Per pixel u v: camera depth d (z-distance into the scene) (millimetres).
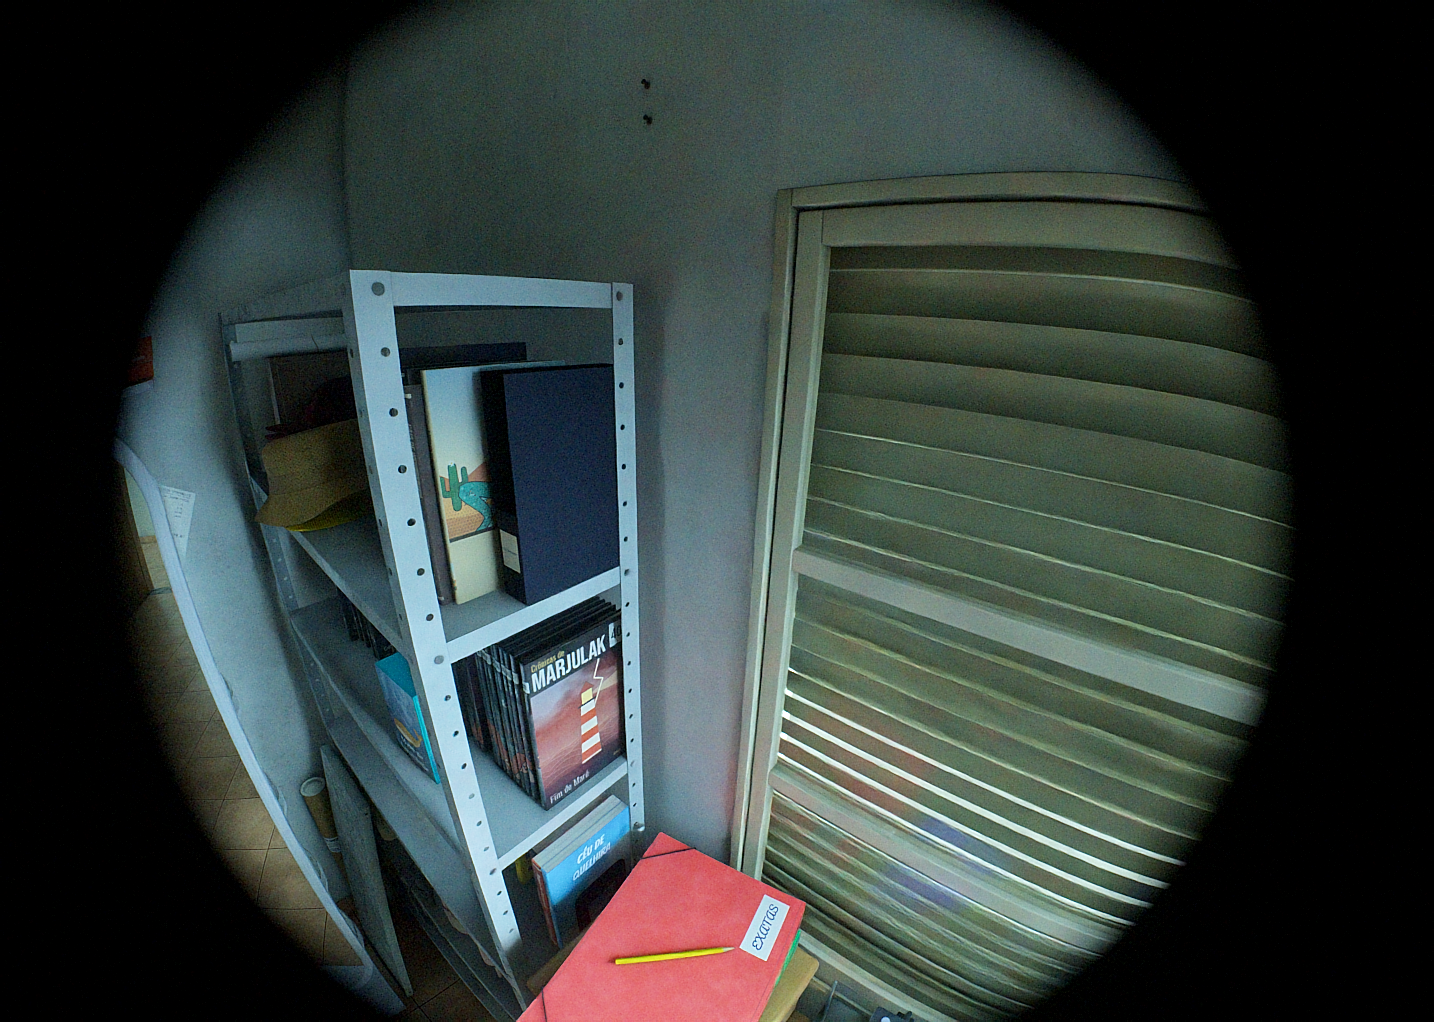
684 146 535
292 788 1373
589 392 573
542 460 547
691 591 714
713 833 838
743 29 455
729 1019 558
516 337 819
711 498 645
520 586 576
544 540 575
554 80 625
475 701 764
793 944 702
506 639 667
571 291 521
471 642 530
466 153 785
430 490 528
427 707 509
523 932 830
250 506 1165
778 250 499
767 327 534
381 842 1301
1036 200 371
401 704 713
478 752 800
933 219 413
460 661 748
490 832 666
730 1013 565
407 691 684
